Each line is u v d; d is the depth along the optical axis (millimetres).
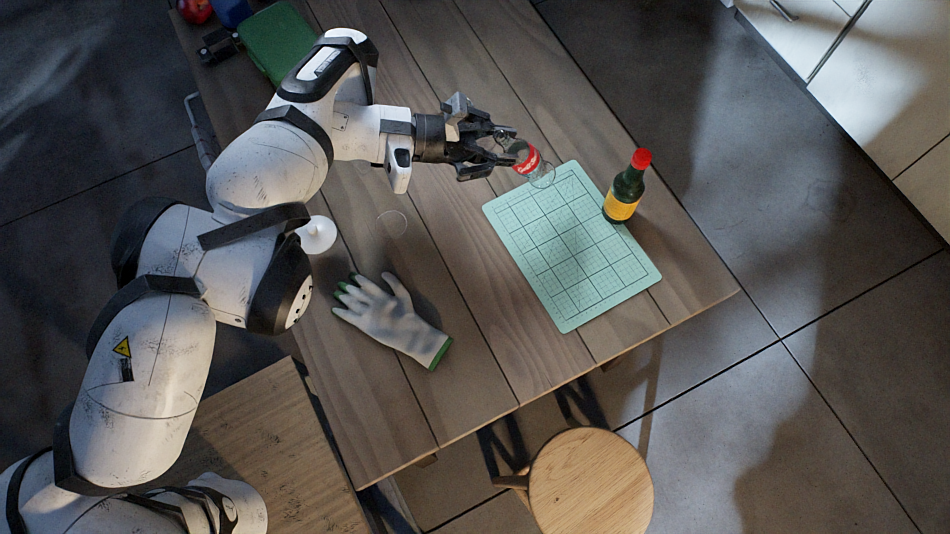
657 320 1008
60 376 1765
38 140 2114
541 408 1681
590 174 1125
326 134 720
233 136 1189
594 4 2274
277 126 673
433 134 849
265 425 979
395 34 1280
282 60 1166
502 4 1303
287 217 627
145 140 2096
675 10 2248
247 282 594
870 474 1581
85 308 1850
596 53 2178
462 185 1125
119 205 1993
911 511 1541
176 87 2186
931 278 1792
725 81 2109
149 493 729
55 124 2139
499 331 1010
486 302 1031
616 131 1161
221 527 790
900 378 1678
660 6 2259
